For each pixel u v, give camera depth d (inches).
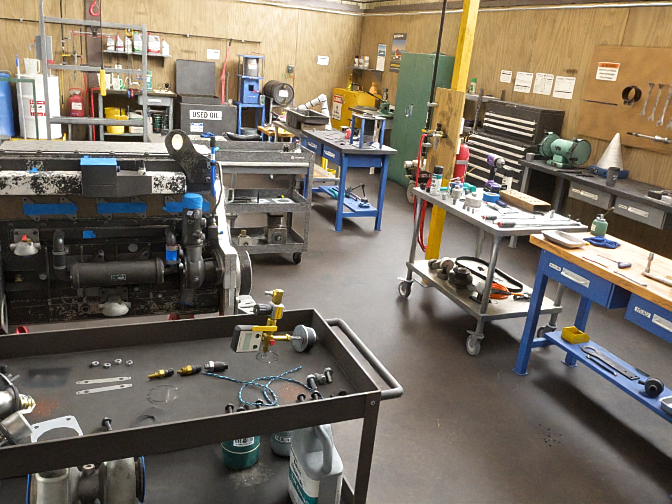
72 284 98.14
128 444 46.11
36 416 50.13
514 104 240.92
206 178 106.67
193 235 104.61
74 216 100.25
